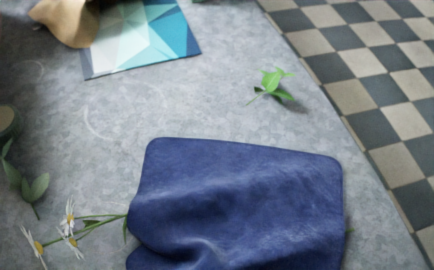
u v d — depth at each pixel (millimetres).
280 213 494
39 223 496
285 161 523
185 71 587
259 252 452
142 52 600
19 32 637
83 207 503
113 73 587
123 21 632
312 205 500
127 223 464
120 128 547
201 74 584
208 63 593
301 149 534
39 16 636
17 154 535
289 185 501
